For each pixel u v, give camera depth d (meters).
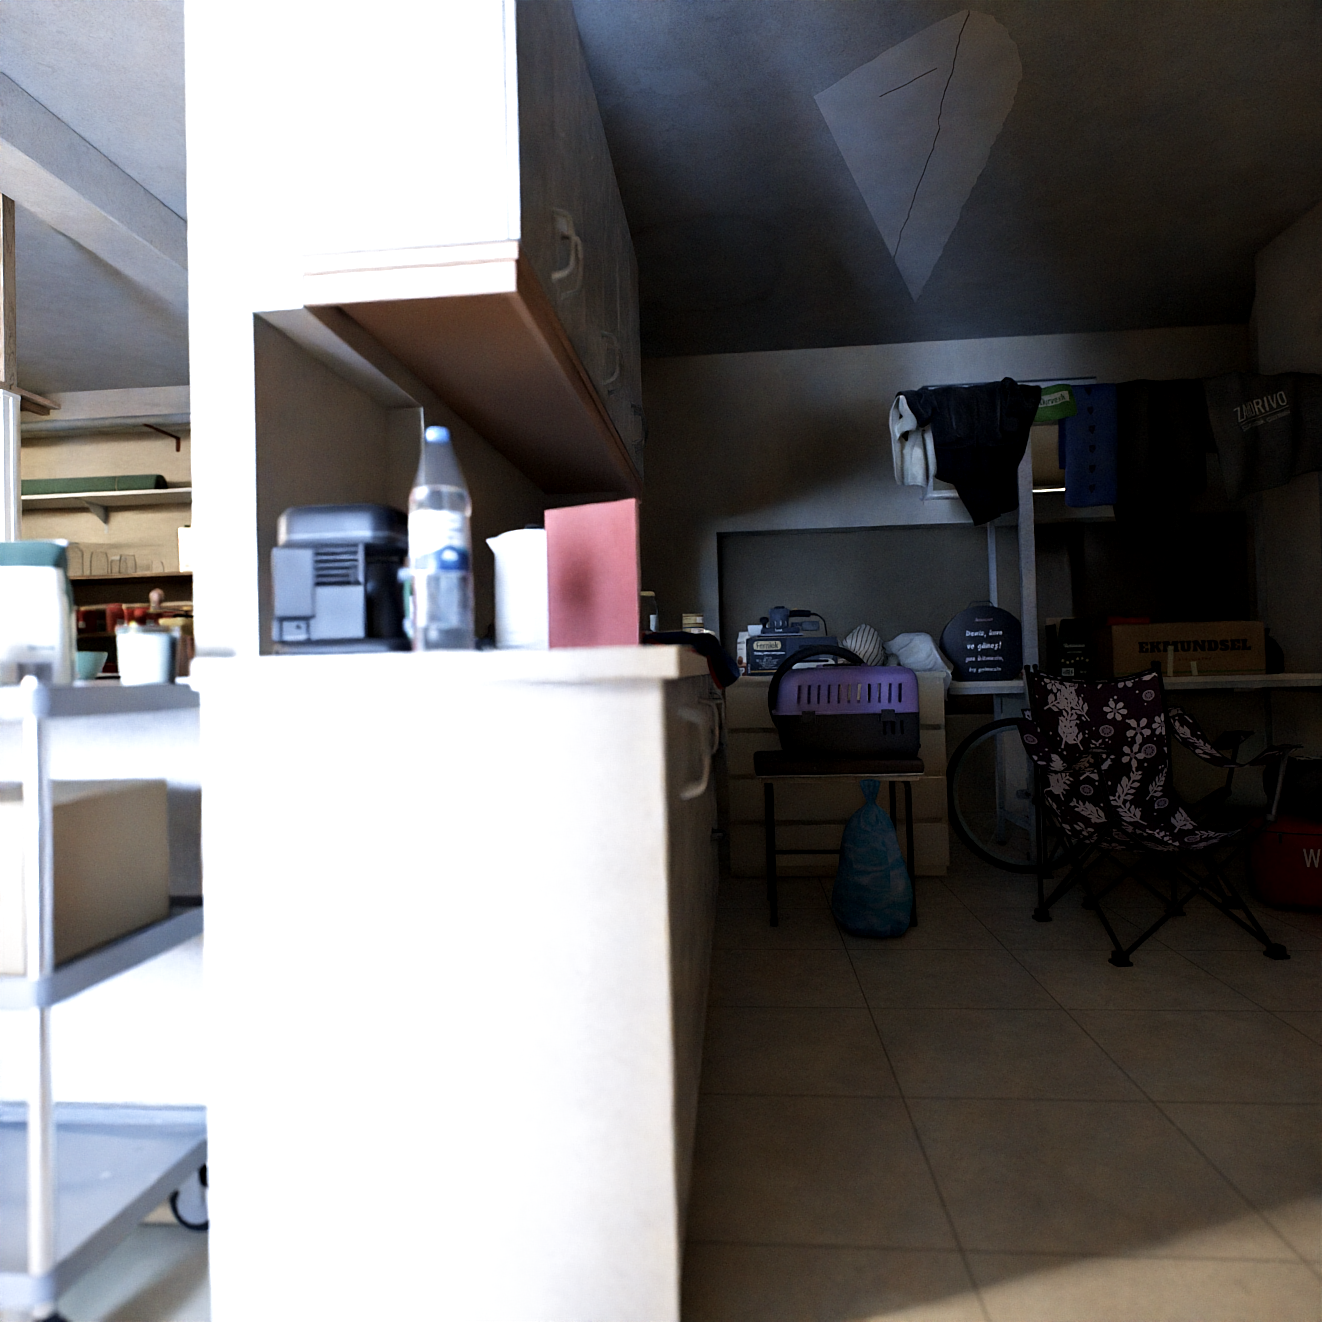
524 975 1.145
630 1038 1.131
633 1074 1.130
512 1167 1.142
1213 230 4.063
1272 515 4.235
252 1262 1.172
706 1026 2.194
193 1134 1.432
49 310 4.595
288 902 1.176
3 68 2.794
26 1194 1.275
